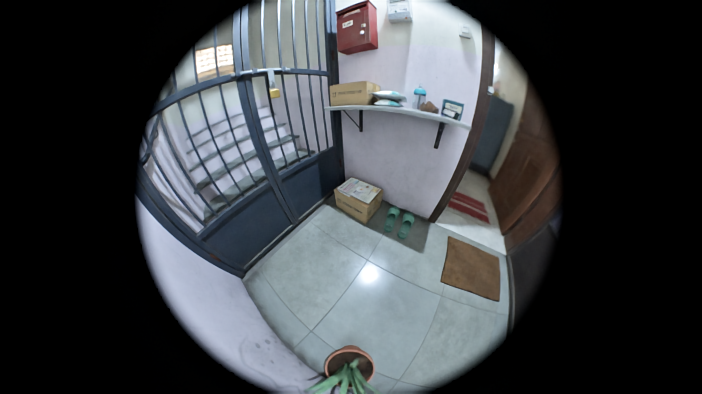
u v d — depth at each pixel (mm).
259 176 931
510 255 402
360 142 905
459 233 761
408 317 409
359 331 382
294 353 253
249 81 288
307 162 792
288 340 310
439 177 675
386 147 802
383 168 919
